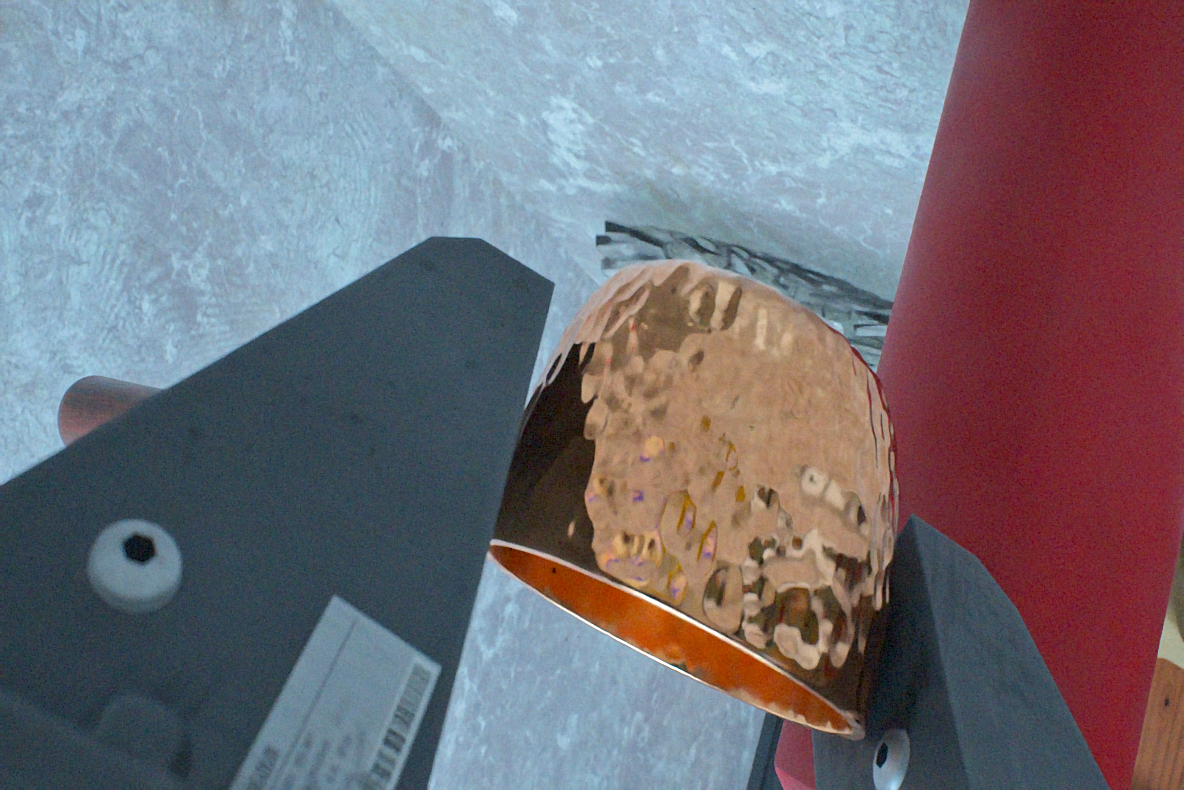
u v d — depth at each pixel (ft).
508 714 2.344
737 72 1.295
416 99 1.830
